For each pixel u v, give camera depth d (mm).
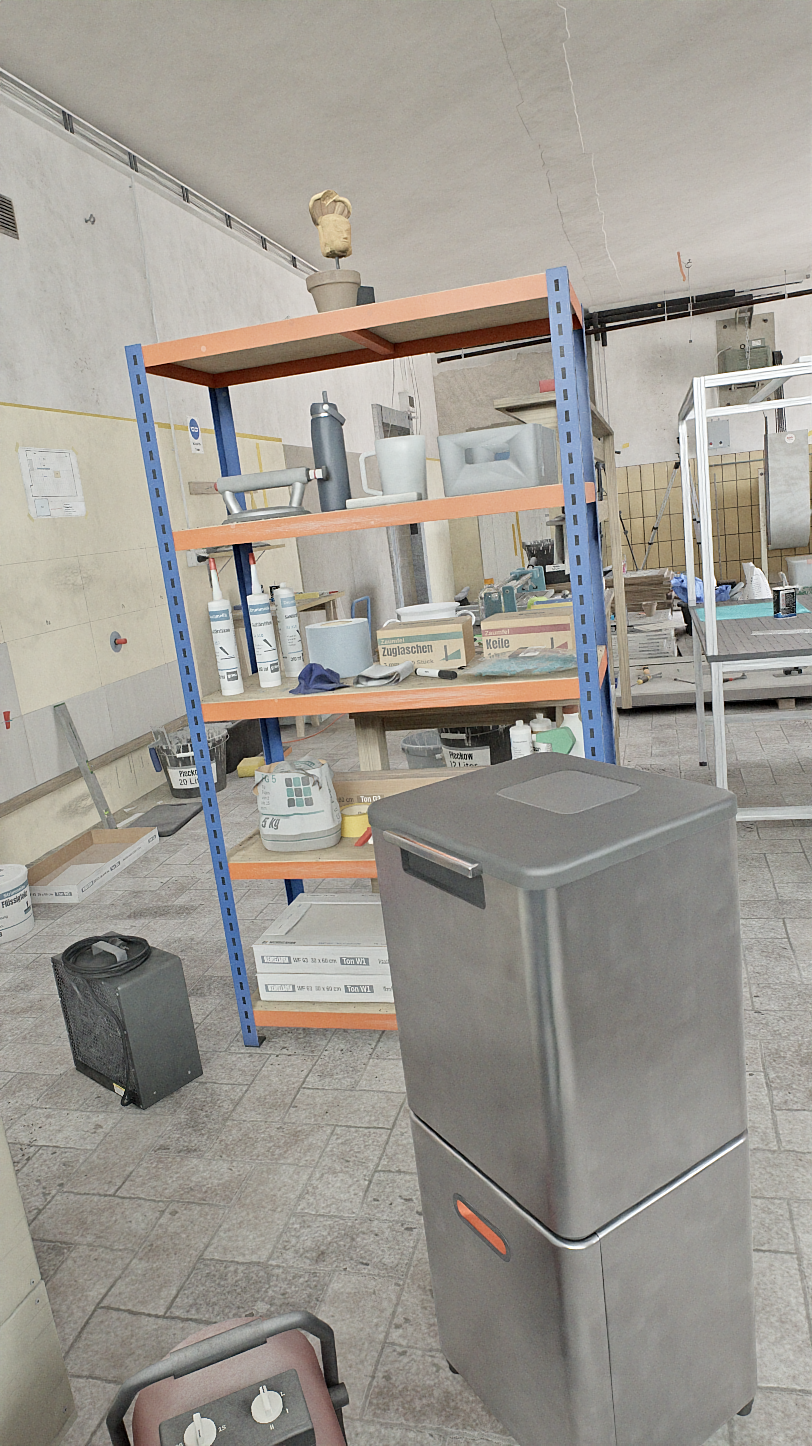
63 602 4134
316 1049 2209
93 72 4043
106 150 4664
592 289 9511
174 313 5309
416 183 5891
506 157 5624
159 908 3183
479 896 989
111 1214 1733
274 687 2157
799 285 9848
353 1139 1868
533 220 6953
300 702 2005
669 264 8821
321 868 2089
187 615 5207
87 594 4311
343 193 5917
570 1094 945
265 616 2140
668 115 5259
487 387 11397
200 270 5649
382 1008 2162
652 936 980
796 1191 1593
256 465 6287
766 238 8252
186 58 4022
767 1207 1566
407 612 2666
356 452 8412
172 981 2075
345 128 4940
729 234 7978
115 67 4024
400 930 1140
